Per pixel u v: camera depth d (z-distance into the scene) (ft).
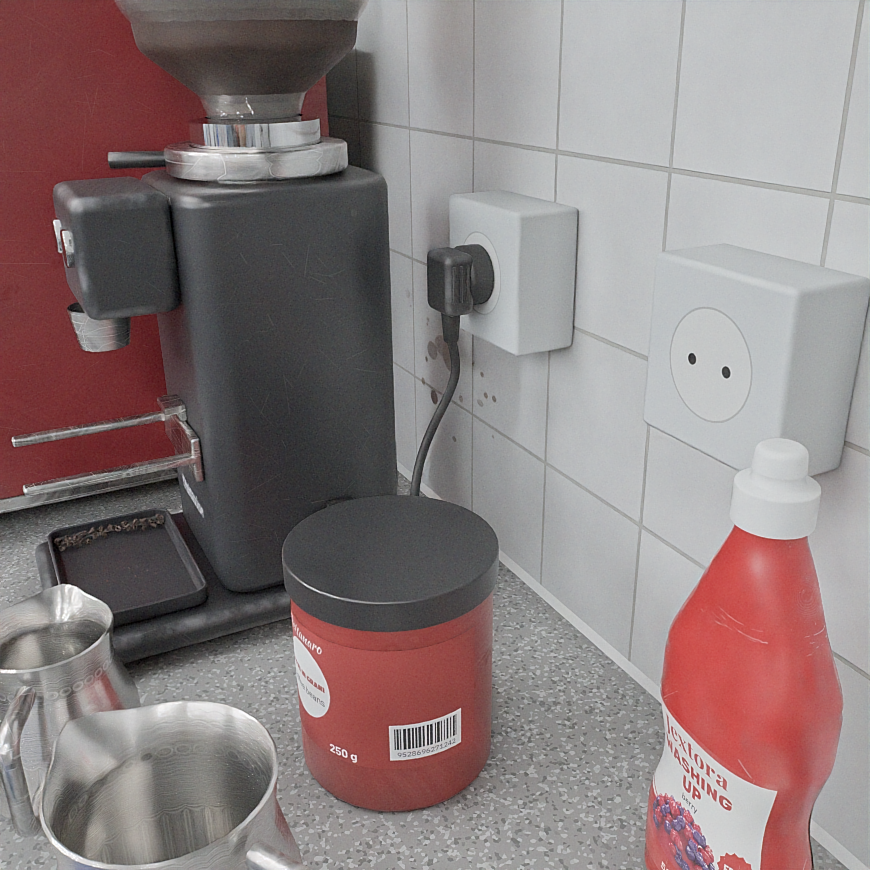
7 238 2.151
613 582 1.889
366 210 1.826
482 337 1.901
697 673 1.195
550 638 1.995
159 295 1.767
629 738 1.706
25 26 2.024
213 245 1.701
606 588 1.916
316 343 1.858
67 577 2.059
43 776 1.478
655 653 1.804
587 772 1.629
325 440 1.943
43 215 2.169
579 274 1.795
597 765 1.644
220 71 1.694
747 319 1.235
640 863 1.447
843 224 1.238
